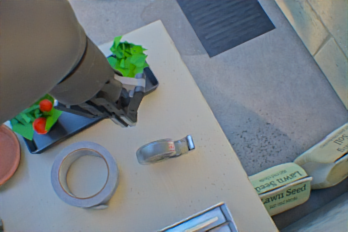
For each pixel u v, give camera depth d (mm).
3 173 647
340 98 1563
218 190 656
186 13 1672
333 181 1246
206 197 652
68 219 634
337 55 1454
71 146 627
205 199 651
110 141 677
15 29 172
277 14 1685
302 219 1393
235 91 1567
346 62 1420
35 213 636
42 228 629
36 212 636
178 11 1676
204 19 1664
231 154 676
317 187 1351
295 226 1340
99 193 605
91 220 635
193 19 1663
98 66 389
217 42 1632
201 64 1600
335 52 1457
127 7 1676
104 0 1684
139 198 648
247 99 1558
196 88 712
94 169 661
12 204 639
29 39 178
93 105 453
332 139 1290
